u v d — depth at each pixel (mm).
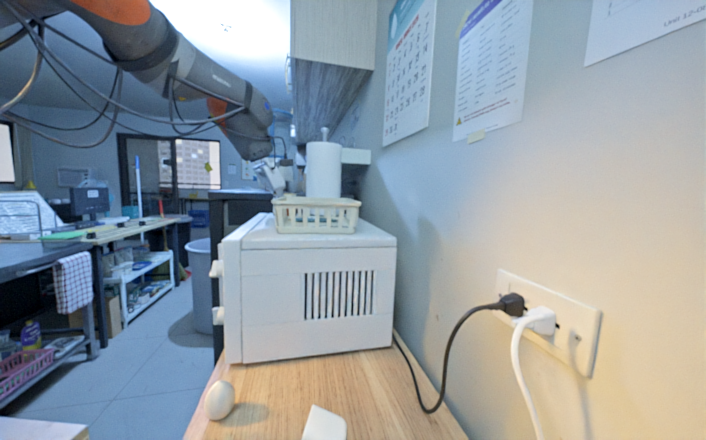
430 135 540
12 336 1624
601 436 232
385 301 529
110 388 1426
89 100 3898
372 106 973
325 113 1532
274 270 466
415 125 603
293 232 509
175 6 1725
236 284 453
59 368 1560
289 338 489
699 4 177
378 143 894
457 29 450
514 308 301
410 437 358
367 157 984
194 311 1981
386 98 807
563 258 267
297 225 599
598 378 235
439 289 500
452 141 461
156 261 2435
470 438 406
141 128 4711
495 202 360
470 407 407
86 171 4497
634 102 211
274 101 3611
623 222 218
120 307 2025
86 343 1590
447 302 472
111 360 1645
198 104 3888
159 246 3189
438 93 511
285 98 3469
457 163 447
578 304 245
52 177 4490
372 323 528
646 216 203
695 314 178
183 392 1418
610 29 228
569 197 261
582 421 247
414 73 611
